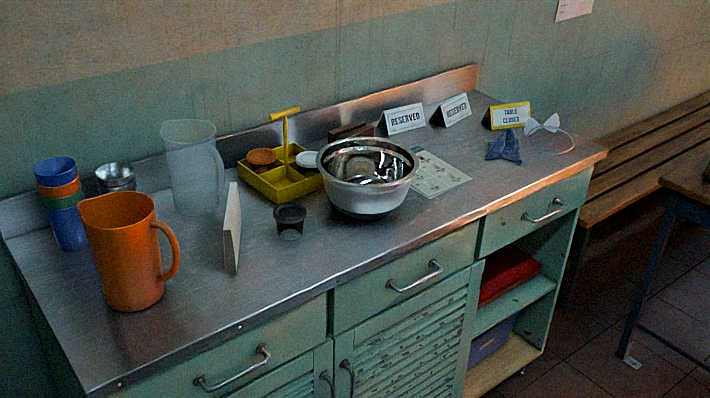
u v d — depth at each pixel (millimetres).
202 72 1469
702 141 2842
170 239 1109
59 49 1256
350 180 1529
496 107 1838
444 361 1748
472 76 2053
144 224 1088
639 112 2946
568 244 1949
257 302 1197
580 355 2335
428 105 1976
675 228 3045
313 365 1377
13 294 1423
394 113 1798
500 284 1994
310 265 1295
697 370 2293
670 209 1990
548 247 2015
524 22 2126
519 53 2184
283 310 1217
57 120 1314
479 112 1943
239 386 1255
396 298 1462
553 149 1752
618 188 2464
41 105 1281
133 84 1379
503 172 1637
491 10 1997
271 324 1232
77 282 1232
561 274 2014
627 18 2517
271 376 1303
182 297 1203
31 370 1538
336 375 1448
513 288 1977
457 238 1511
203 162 1557
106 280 1127
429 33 1871
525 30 2149
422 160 1672
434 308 1592
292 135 1694
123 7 1296
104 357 1073
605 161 2645
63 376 1338
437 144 1759
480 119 1902
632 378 2251
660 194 3304
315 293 1254
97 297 1198
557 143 1783
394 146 1489
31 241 1337
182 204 1470
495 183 1590
